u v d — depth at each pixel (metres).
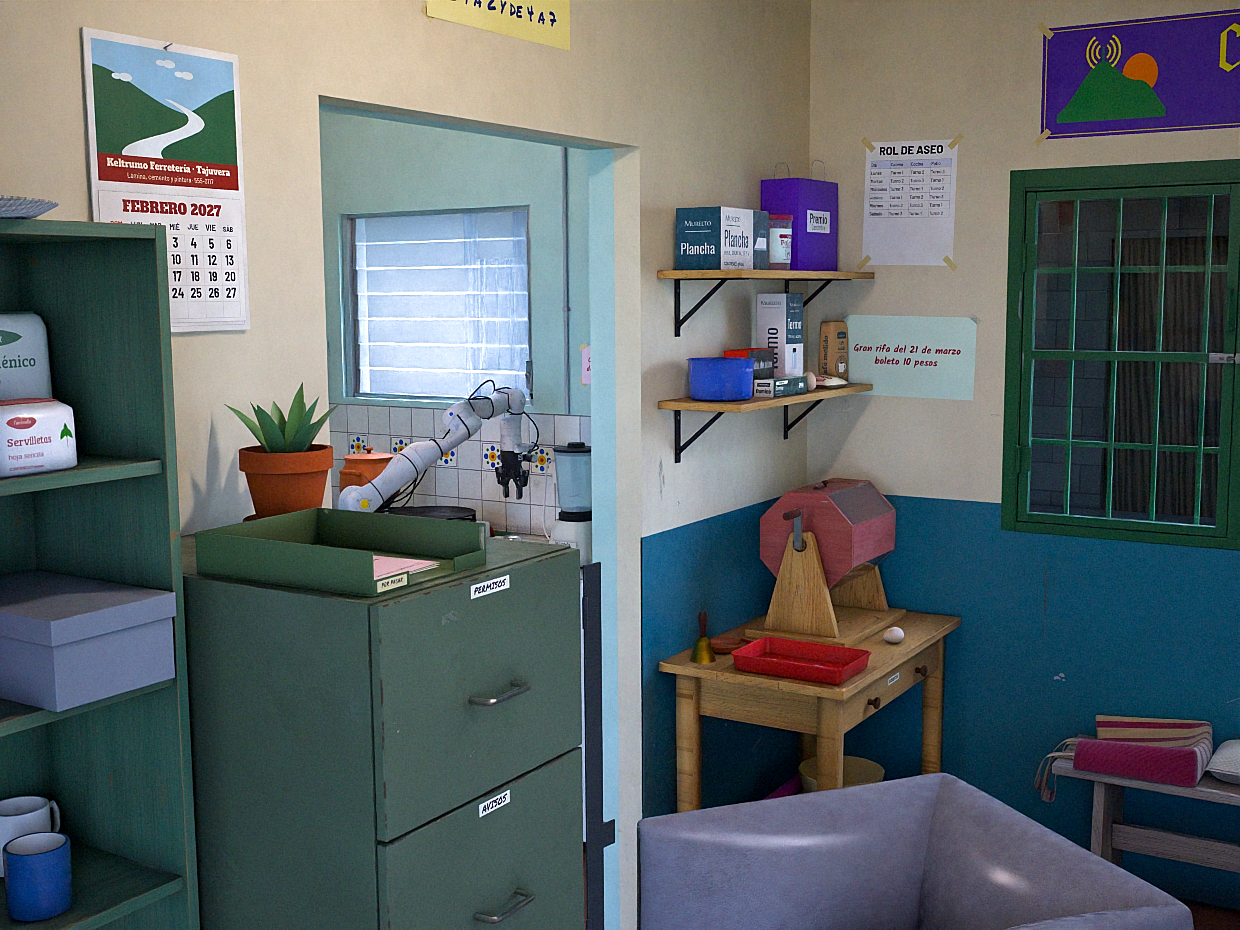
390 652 1.755
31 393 1.834
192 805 1.905
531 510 4.901
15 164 1.953
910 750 4.241
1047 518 3.942
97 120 2.055
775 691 3.490
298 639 1.812
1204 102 3.602
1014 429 3.961
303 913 1.866
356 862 1.801
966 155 3.950
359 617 1.750
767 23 3.914
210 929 1.973
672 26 3.469
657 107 3.431
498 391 4.562
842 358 4.083
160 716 1.897
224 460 2.313
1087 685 3.931
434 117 2.779
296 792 1.847
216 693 1.910
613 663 3.581
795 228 3.859
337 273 5.278
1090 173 3.772
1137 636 3.842
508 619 1.967
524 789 2.027
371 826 1.779
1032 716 4.026
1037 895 2.350
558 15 3.048
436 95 2.717
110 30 2.072
